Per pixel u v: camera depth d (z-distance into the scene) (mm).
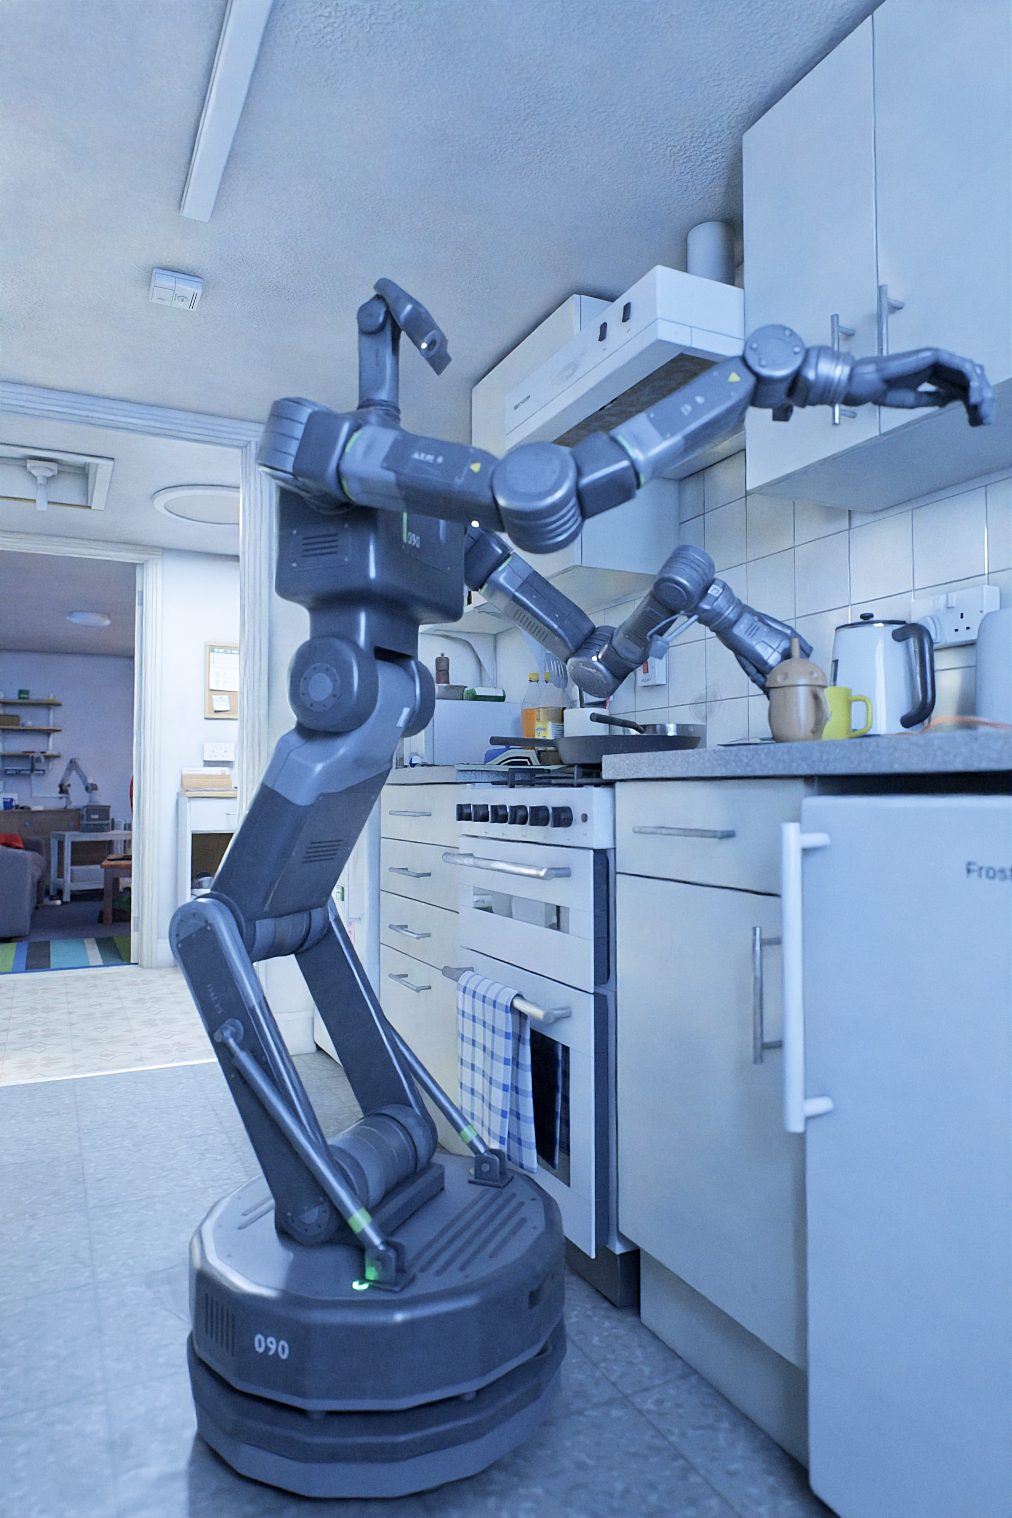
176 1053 3103
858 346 1456
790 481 1627
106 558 4608
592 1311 1563
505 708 2867
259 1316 1130
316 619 1341
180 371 2720
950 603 1596
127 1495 1156
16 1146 2292
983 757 913
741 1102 1257
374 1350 1103
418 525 1349
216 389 2843
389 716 1376
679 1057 1381
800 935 1064
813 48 1539
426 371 2722
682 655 2340
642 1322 1528
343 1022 1528
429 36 1514
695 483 2303
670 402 1055
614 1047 1561
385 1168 1326
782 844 1073
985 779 1301
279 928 1415
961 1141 928
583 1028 1566
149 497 3886
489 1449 1155
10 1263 1724
